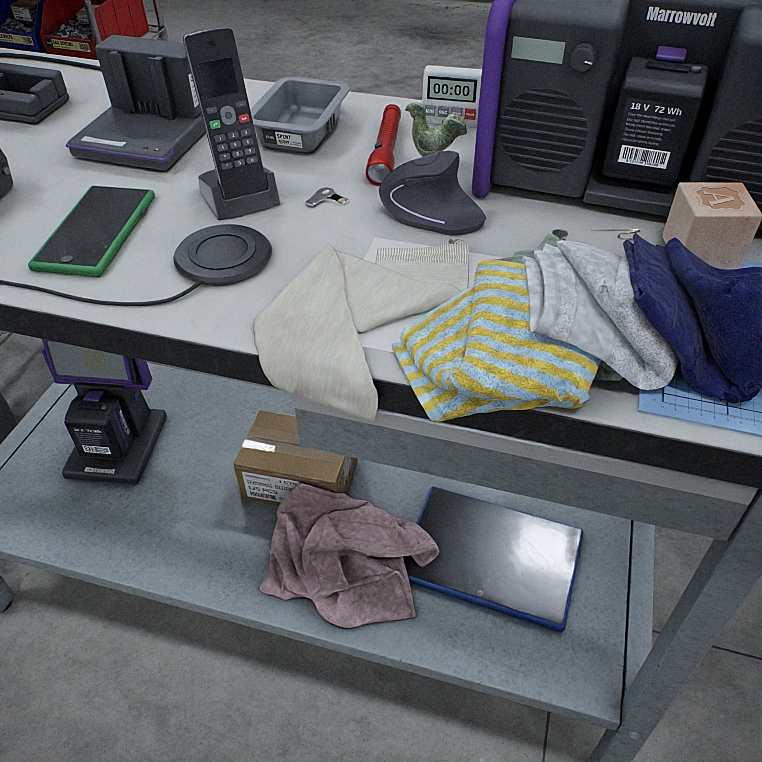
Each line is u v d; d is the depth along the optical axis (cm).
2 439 163.0
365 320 66.5
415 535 120.0
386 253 75.1
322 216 80.5
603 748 112.0
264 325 66.3
